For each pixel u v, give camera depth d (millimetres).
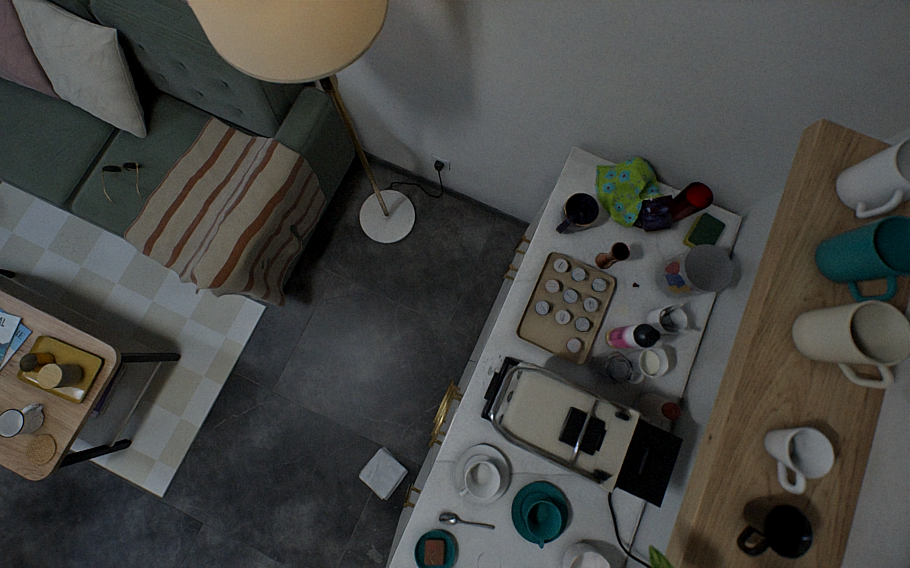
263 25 646
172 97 1709
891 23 627
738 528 569
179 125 1667
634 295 1113
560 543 1000
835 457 587
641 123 1051
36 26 1402
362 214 2045
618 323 1099
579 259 1131
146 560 1777
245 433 1875
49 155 1641
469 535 1002
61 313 1836
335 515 1814
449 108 1372
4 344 1514
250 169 1534
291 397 1905
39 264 2009
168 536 1795
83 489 1828
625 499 1019
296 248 1731
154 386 1905
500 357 1081
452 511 1012
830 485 580
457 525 1006
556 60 981
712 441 603
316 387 1914
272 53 698
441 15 1007
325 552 1787
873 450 587
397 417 1892
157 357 1768
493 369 1075
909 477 532
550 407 818
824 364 611
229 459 1854
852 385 606
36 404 1443
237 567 1774
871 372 609
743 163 1026
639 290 1116
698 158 1079
